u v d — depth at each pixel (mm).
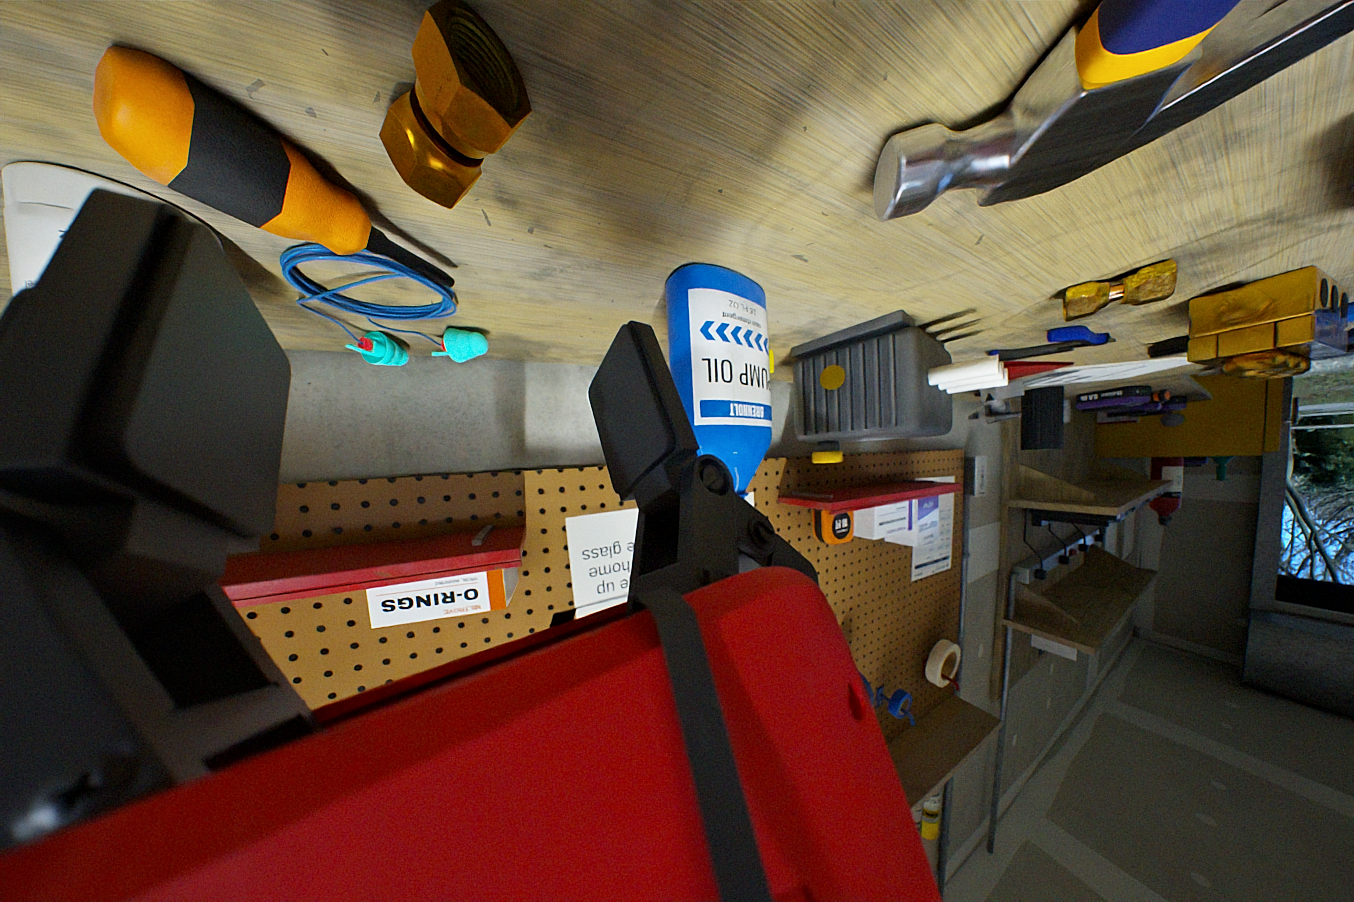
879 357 294
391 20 77
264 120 98
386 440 323
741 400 211
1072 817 1077
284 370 54
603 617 69
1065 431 1151
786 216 159
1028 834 1043
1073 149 98
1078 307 226
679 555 59
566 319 269
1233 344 229
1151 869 907
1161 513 1282
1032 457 1005
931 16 81
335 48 82
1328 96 96
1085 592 1070
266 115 96
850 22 83
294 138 104
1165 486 1058
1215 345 238
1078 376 523
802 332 321
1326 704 1330
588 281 213
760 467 500
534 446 385
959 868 974
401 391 326
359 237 127
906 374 278
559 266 194
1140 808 1075
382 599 244
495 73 88
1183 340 339
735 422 208
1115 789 1150
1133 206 149
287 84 89
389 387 322
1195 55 72
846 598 604
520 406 376
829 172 133
